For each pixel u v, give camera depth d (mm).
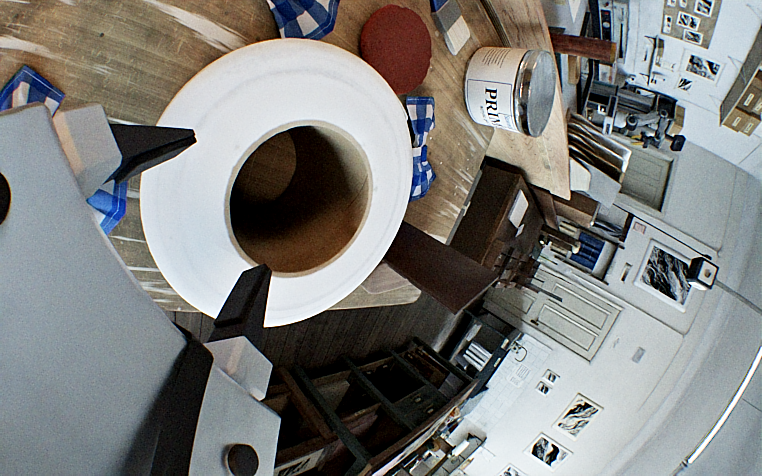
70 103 70
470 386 2210
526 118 283
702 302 1963
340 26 181
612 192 759
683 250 2306
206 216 90
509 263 1203
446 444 2058
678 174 2418
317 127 128
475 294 198
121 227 127
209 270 98
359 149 131
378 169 145
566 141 616
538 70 256
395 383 2408
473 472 3621
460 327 4136
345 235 158
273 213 198
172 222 80
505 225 1131
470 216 1168
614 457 2225
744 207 1548
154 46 97
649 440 1879
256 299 67
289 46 84
